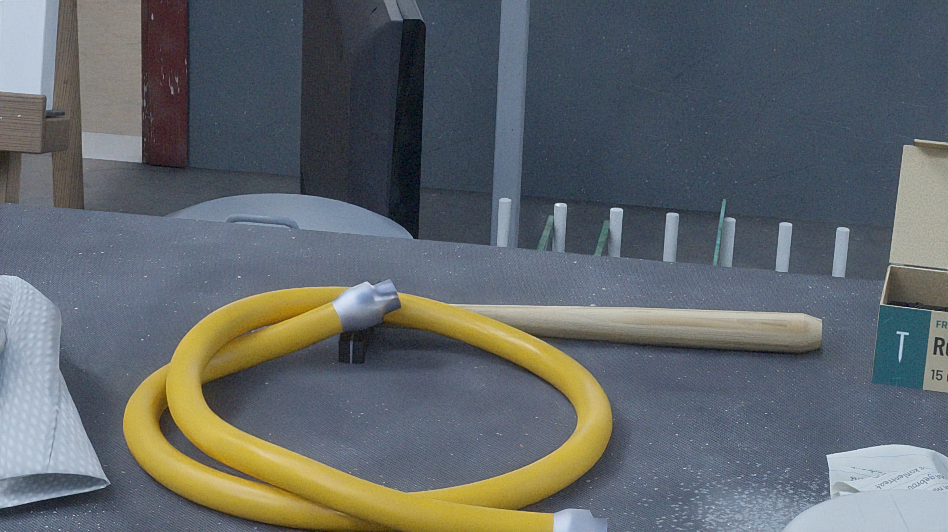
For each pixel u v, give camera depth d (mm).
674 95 4168
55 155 2861
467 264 1444
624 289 1416
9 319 1196
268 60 4252
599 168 4232
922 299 1344
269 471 1098
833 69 4113
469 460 1184
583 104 4197
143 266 1418
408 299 1312
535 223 4132
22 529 1095
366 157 2768
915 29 4069
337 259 1443
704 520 1133
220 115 4300
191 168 4333
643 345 1335
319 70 3271
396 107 2721
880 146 4146
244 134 4306
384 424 1220
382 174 2755
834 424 1244
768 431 1232
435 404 1247
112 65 4939
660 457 1197
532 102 4209
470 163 4263
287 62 4248
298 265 1430
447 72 4213
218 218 2670
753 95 4148
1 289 1251
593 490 1158
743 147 4182
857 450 1167
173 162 4326
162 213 4099
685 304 1397
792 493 1165
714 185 4212
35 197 4148
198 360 1211
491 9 4163
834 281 1443
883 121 4131
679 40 4134
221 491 1109
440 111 4239
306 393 1253
